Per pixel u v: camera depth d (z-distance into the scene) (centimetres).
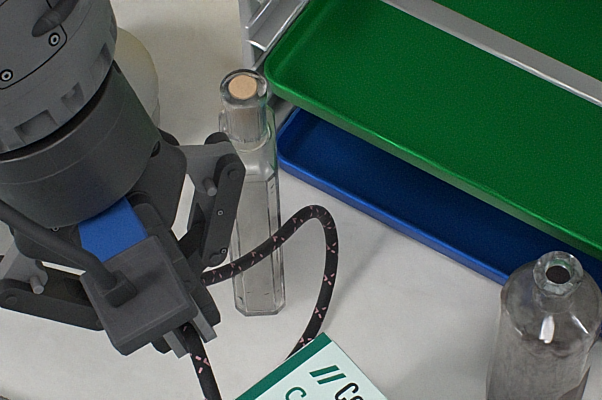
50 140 72.8
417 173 112.9
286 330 109.1
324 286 108.9
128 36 113.8
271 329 109.1
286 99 105.1
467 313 109.5
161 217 80.4
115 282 70.7
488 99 104.9
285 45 105.7
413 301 110.0
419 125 104.0
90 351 108.5
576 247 99.7
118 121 74.4
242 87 92.8
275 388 94.8
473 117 104.3
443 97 105.0
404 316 109.5
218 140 81.1
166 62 119.4
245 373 107.6
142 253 73.2
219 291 110.5
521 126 103.9
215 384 85.0
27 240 78.5
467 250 110.0
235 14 121.3
